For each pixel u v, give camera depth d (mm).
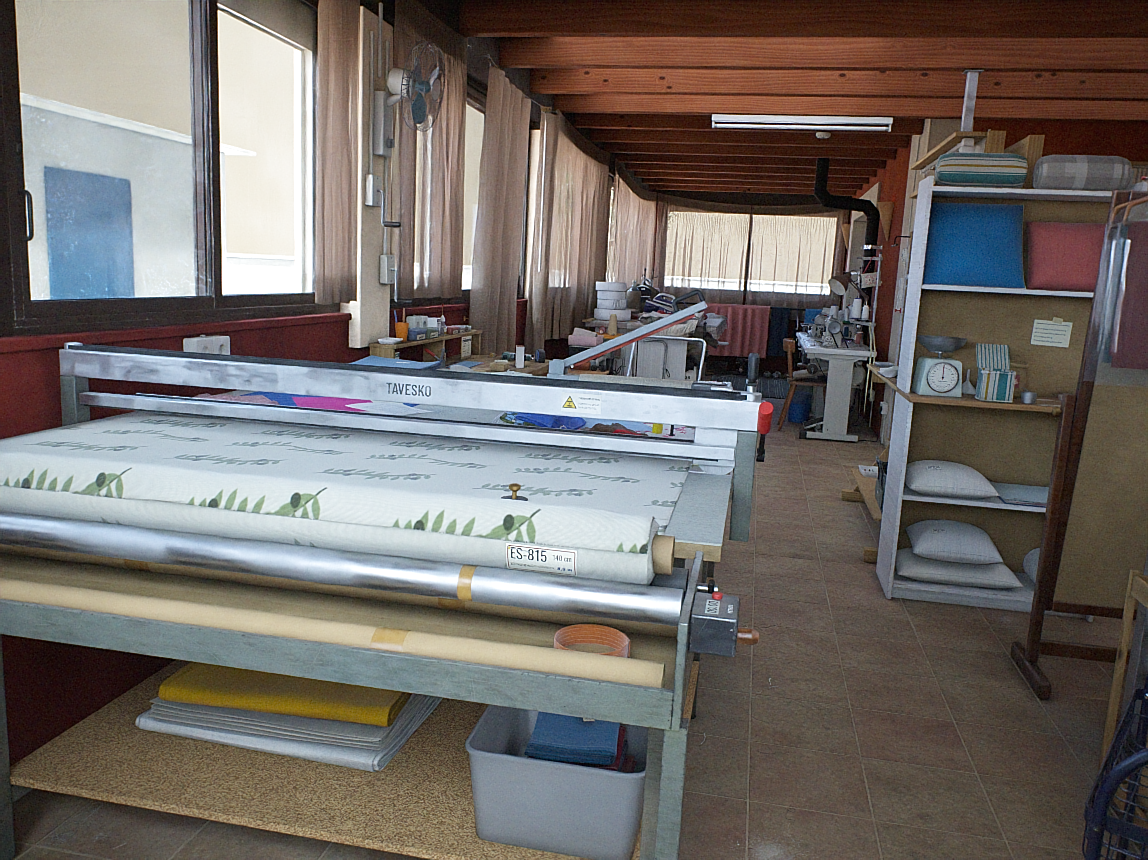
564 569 1246
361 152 3550
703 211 12648
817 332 8892
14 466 1402
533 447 2094
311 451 1935
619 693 1137
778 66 4984
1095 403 2909
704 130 7244
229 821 1807
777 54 4975
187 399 2241
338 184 3344
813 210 12353
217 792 1879
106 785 1883
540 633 1382
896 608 3701
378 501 1293
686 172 10727
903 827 2199
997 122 6505
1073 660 3263
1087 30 4036
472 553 1266
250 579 1503
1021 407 3577
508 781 1716
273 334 3107
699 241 12723
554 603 1227
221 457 1830
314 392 1999
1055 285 3681
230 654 1240
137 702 2235
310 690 2087
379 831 1777
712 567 3390
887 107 6226
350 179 3440
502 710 1965
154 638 1261
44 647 2190
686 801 2262
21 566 1557
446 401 1942
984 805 2311
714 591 1291
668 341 7926
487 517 1259
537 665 1176
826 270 12424
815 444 7398
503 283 5389
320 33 3158
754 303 12709
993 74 5421
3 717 1853
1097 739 2687
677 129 7262
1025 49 4734
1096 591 3064
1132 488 2954
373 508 1289
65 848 1967
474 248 5015
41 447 1837
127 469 1375
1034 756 2569
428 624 1395
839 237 12352
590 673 1163
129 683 2512
